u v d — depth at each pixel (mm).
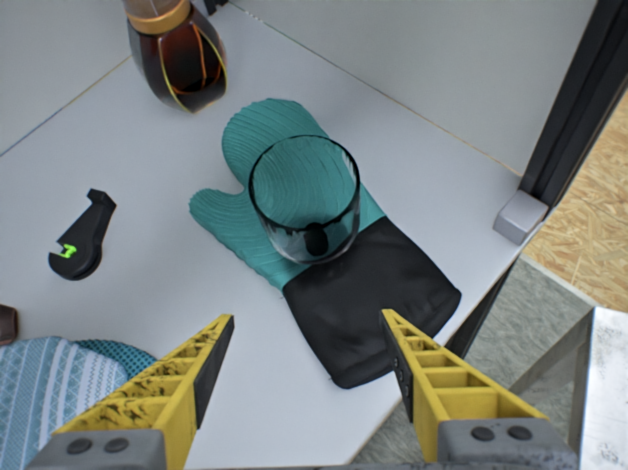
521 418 112
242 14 791
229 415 529
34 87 698
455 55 549
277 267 557
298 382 535
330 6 638
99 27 717
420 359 153
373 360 499
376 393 522
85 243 615
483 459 100
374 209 576
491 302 857
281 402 528
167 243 627
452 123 635
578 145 464
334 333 522
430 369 141
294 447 508
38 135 728
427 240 590
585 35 384
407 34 577
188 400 133
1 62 649
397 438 1315
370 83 696
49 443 108
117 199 664
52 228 655
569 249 1487
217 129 697
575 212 1535
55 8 660
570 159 483
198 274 604
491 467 90
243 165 620
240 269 600
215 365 164
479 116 591
